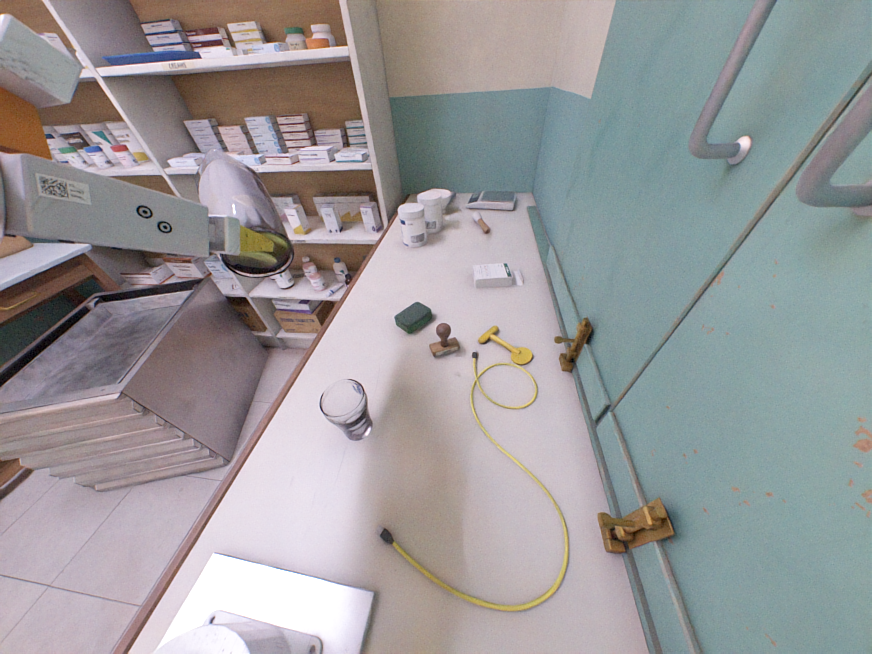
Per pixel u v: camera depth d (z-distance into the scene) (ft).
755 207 0.616
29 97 0.498
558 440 1.336
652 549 0.856
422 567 1.010
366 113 2.818
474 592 0.963
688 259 0.804
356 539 1.091
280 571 1.006
